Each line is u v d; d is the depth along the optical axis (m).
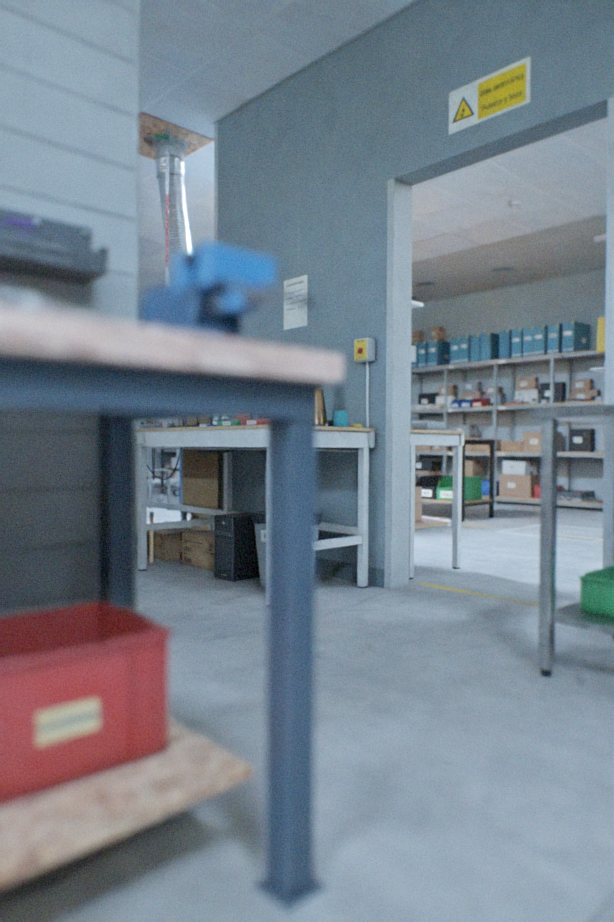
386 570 3.465
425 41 3.251
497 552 4.690
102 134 1.572
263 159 4.175
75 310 1.535
